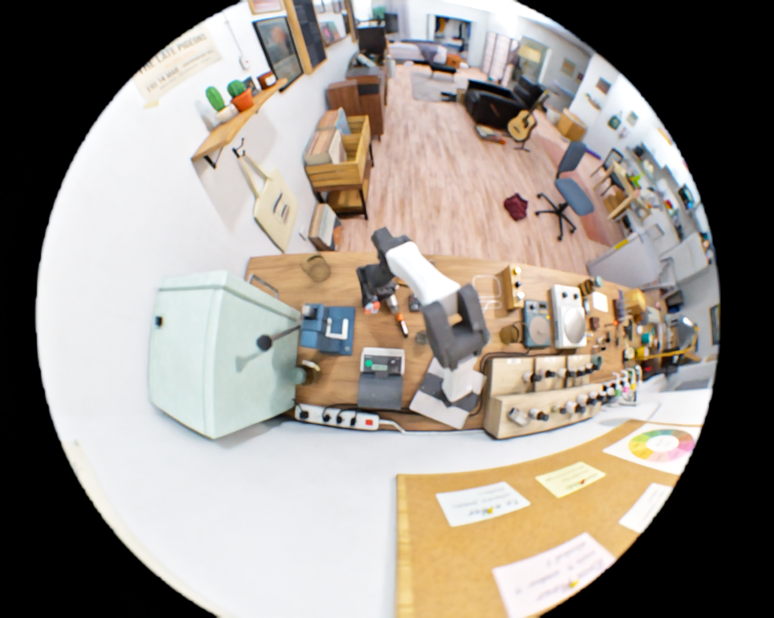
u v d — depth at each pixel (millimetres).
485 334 339
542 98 1114
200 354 328
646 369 606
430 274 369
